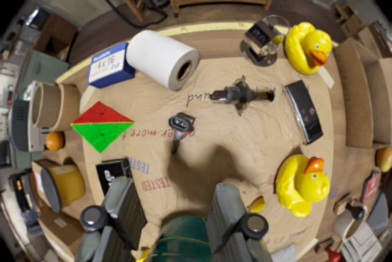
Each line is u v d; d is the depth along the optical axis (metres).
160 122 0.194
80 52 1.192
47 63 0.745
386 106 0.084
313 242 0.170
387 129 0.088
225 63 0.181
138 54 0.137
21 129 0.118
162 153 0.196
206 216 0.193
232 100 0.152
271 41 0.123
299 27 0.127
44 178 0.142
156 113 0.194
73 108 0.196
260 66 0.172
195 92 0.187
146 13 1.068
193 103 0.188
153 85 0.193
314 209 0.171
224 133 0.185
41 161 0.215
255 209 0.131
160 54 0.130
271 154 0.179
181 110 0.190
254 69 0.176
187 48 0.133
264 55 0.170
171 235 0.141
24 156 0.552
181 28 0.185
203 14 1.005
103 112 0.181
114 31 1.118
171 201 0.198
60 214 0.226
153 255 0.108
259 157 0.181
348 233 0.126
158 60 0.132
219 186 0.076
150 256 0.108
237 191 0.072
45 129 0.197
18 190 0.429
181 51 0.129
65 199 0.158
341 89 0.157
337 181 0.164
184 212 0.196
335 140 0.164
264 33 0.119
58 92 0.160
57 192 0.139
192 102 0.188
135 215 0.076
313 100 0.167
